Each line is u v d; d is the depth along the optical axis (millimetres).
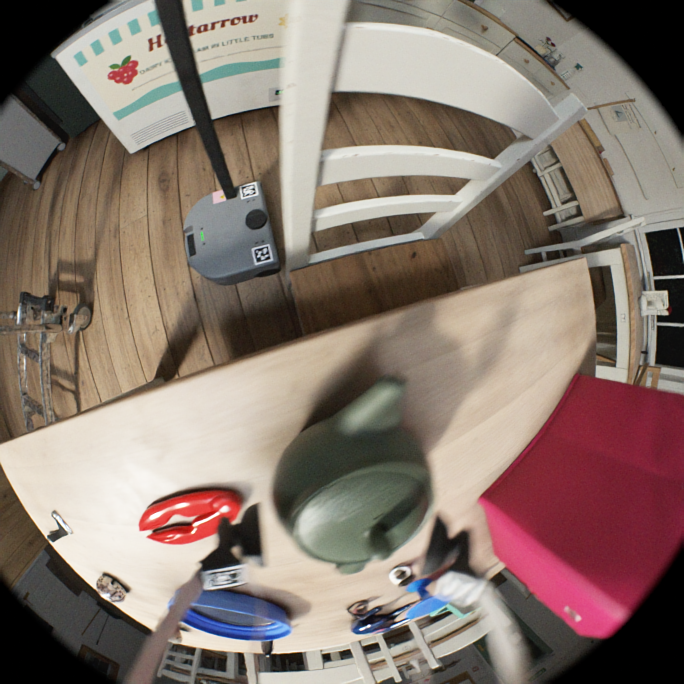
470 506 207
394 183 933
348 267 458
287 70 77
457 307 179
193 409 146
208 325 832
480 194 305
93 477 124
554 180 1013
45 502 96
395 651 426
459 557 62
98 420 127
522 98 87
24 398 393
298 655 1143
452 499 198
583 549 59
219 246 673
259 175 820
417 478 105
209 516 140
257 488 158
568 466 148
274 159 824
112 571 120
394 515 97
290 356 156
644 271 526
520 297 196
